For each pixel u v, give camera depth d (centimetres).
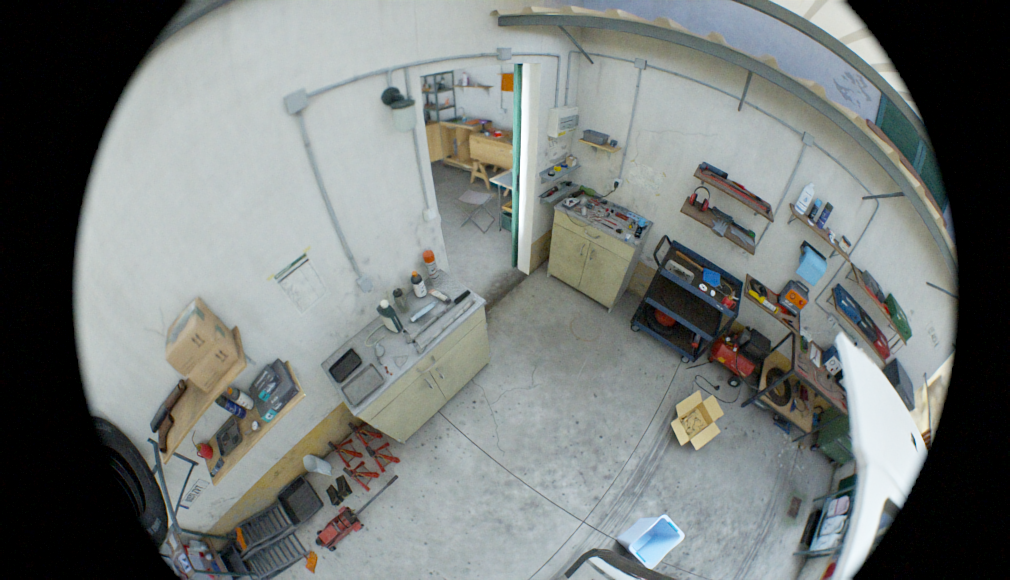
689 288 180.7
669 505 148.0
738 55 50.7
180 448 49.5
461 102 412.1
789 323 143.2
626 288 287.0
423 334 149.8
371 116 91.1
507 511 154.7
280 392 94.1
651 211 215.7
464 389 216.8
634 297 280.6
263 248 81.0
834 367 120.0
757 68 48.8
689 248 209.7
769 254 155.9
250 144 56.2
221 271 66.6
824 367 127.8
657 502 151.4
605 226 212.2
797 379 175.5
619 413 202.9
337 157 90.3
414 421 174.0
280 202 79.1
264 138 59.8
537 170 209.1
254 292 84.2
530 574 120.9
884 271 68.2
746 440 171.6
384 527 137.2
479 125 378.7
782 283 156.9
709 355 233.3
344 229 111.8
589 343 245.8
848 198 80.2
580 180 244.8
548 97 167.6
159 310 41.3
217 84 30.7
